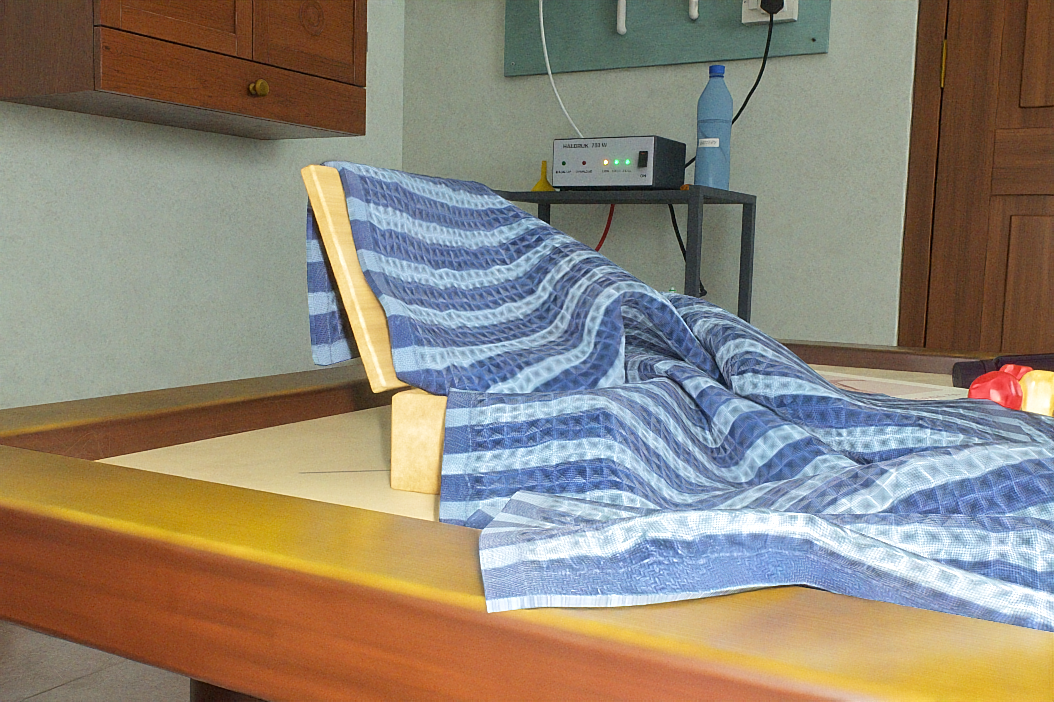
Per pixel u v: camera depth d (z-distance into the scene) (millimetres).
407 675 211
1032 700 165
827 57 2382
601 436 323
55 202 2085
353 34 2331
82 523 258
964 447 286
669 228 2608
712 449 384
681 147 2495
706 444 385
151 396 461
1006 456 282
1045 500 272
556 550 212
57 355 2113
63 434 387
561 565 208
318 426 490
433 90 2947
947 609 207
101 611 255
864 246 2368
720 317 427
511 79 2814
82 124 2124
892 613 203
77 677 1375
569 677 193
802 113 2420
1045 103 2169
